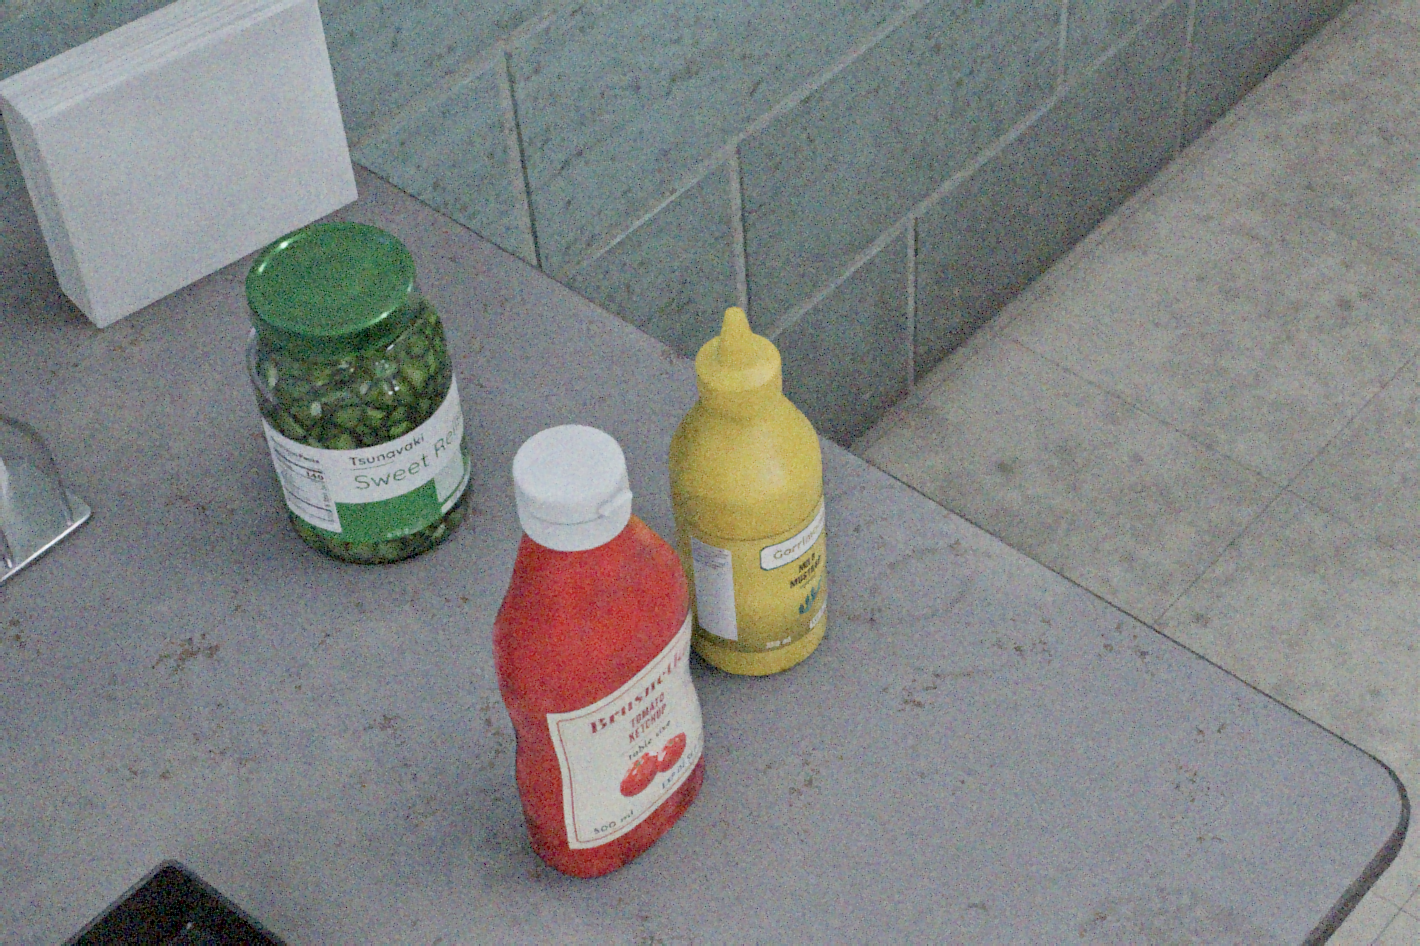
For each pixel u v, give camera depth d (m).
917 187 2.094
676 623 0.981
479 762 1.085
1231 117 2.512
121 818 1.065
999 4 2.054
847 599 1.144
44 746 1.088
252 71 1.212
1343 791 1.082
